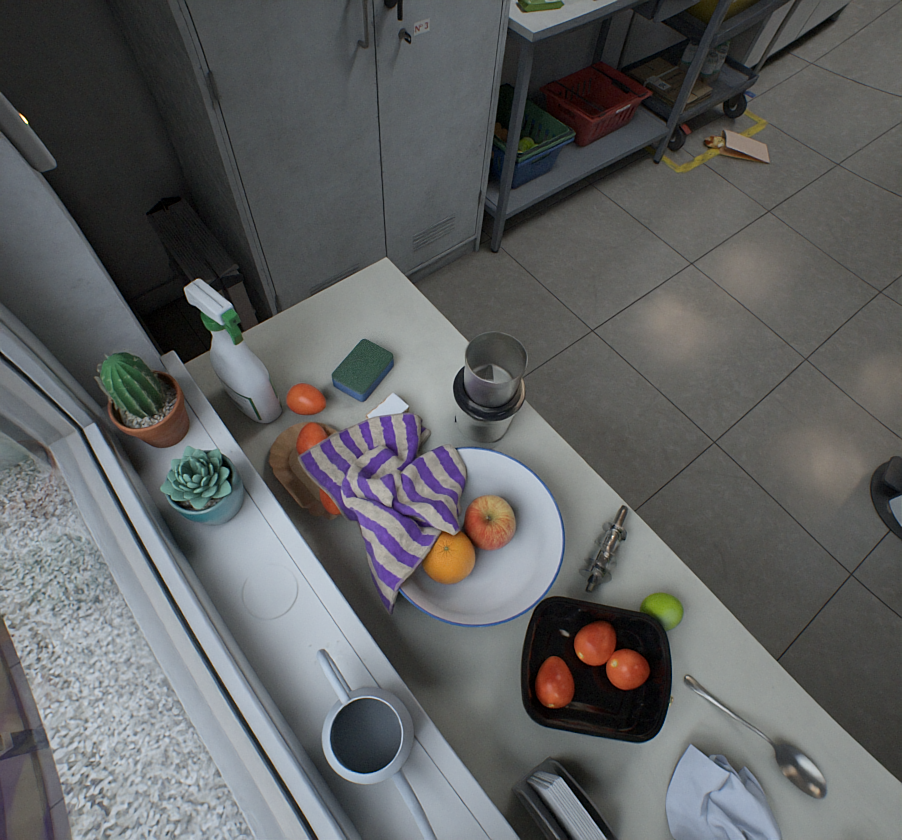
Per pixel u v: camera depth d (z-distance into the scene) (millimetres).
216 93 1195
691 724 737
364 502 766
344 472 831
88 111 1509
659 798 694
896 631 1694
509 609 744
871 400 2098
